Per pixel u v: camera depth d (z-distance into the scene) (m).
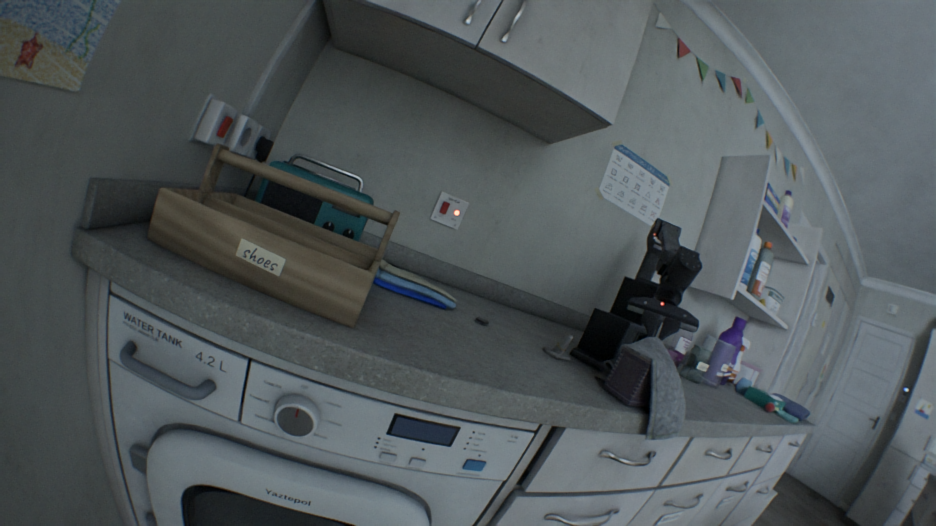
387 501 0.377
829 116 1.105
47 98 0.107
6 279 0.106
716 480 0.657
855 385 2.038
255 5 0.376
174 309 0.266
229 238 0.333
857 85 0.763
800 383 2.020
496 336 0.620
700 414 0.561
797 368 1.911
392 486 0.418
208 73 0.372
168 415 0.311
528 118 0.879
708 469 0.618
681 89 1.114
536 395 0.398
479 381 0.378
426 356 0.391
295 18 0.534
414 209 0.949
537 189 1.032
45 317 0.174
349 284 0.369
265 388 0.340
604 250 1.135
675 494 0.597
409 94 0.882
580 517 0.509
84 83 0.149
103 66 0.164
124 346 0.266
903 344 1.553
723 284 1.071
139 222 0.336
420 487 0.423
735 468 0.682
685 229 1.227
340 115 0.846
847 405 2.043
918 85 0.392
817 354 2.052
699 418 0.529
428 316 0.570
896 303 1.771
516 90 0.739
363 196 0.742
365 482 0.389
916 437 0.854
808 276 1.196
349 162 0.879
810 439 2.313
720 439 0.597
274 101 0.680
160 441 0.284
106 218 0.256
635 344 0.524
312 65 0.787
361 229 0.757
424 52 0.695
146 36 0.203
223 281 0.325
